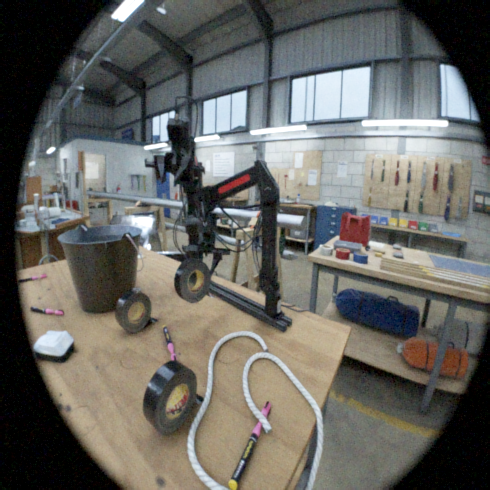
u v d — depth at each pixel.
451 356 1.284
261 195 0.697
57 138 8.968
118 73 8.066
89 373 0.499
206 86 7.077
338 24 4.531
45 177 8.635
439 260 1.642
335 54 4.704
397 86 4.095
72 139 6.756
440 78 3.534
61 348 0.510
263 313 0.789
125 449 0.350
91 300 0.731
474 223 3.450
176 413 0.409
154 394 0.365
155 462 0.341
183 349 0.632
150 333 0.686
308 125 5.279
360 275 1.475
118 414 0.415
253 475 0.340
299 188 5.402
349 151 4.651
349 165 4.689
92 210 9.994
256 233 0.857
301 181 5.351
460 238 3.322
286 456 0.373
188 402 0.431
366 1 4.110
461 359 1.245
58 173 8.019
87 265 0.691
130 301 0.656
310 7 4.816
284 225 2.125
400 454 1.056
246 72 6.129
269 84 5.721
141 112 9.197
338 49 4.625
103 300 0.746
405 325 1.725
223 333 0.717
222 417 0.443
